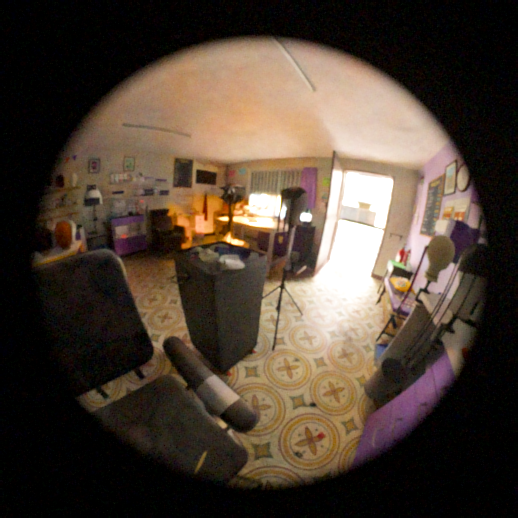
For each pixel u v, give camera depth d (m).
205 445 0.237
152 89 0.687
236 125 1.745
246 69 0.646
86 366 0.227
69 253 0.778
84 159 1.396
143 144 1.978
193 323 0.829
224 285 0.609
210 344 0.764
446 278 0.754
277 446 0.466
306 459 0.377
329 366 0.999
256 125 1.732
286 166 3.241
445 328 0.306
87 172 1.565
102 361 0.277
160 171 2.877
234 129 1.881
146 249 2.956
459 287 0.275
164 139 1.979
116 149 1.812
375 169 2.136
